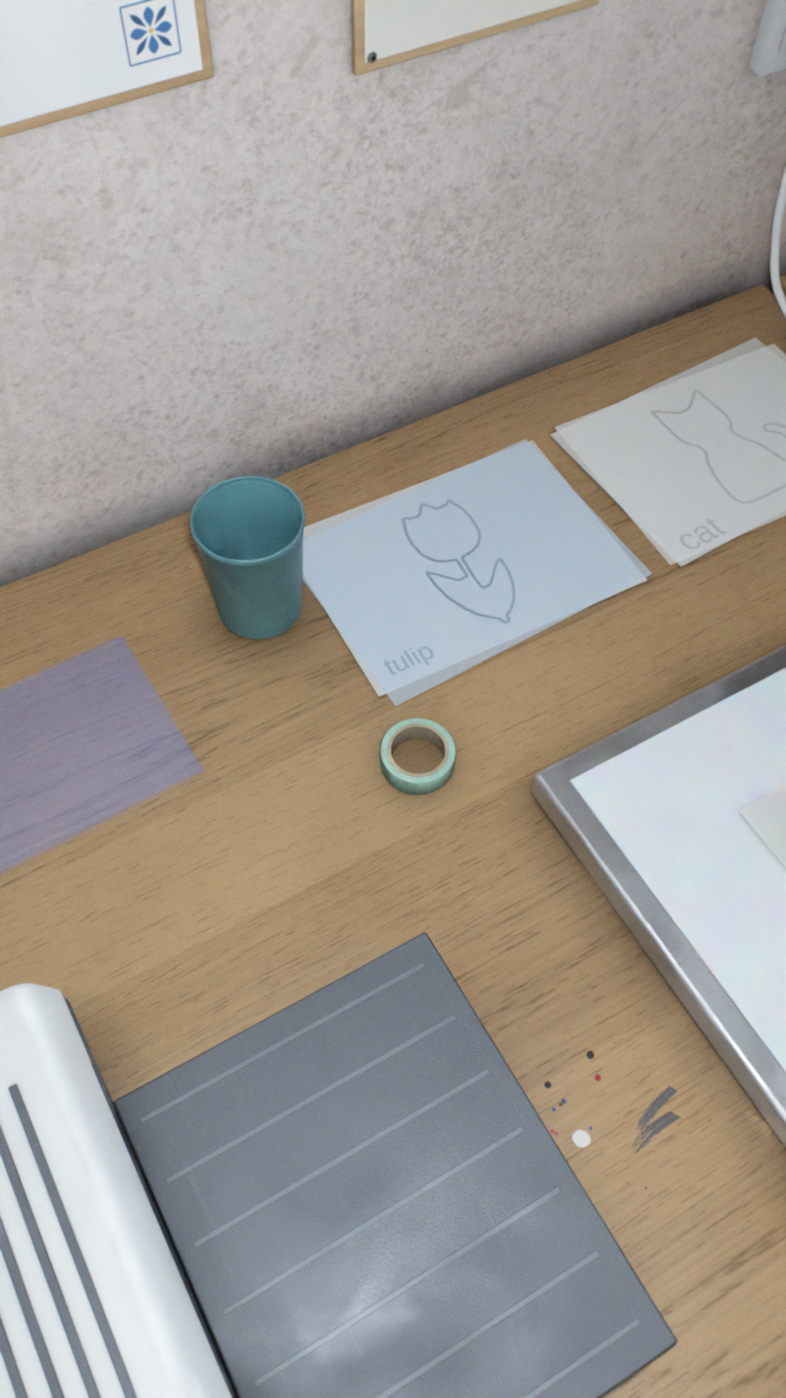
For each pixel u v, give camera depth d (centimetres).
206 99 57.4
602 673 70.4
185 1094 52.6
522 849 63.9
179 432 73.5
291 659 70.7
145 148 57.7
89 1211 46.3
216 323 68.4
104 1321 44.0
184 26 53.7
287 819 64.7
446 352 80.7
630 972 60.1
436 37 60.9
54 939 60.7
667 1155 55.1
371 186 66.6
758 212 86.7
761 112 78.6
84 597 73.1
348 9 57.6
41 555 75.6
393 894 62.3
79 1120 48.6
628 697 69.5
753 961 57.5
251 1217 49.8
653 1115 56.1
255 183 62.5
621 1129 55.7
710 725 65.1
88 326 64.0
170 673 70.0
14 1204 46.4
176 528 76.4
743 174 82.5
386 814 64.9
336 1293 48.2
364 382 78.8
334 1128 51.9
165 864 63.1
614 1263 49.0
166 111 56.8
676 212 82.0
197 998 59.0
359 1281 48.5
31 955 60.2
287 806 65.1
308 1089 52.8
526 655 71.1
